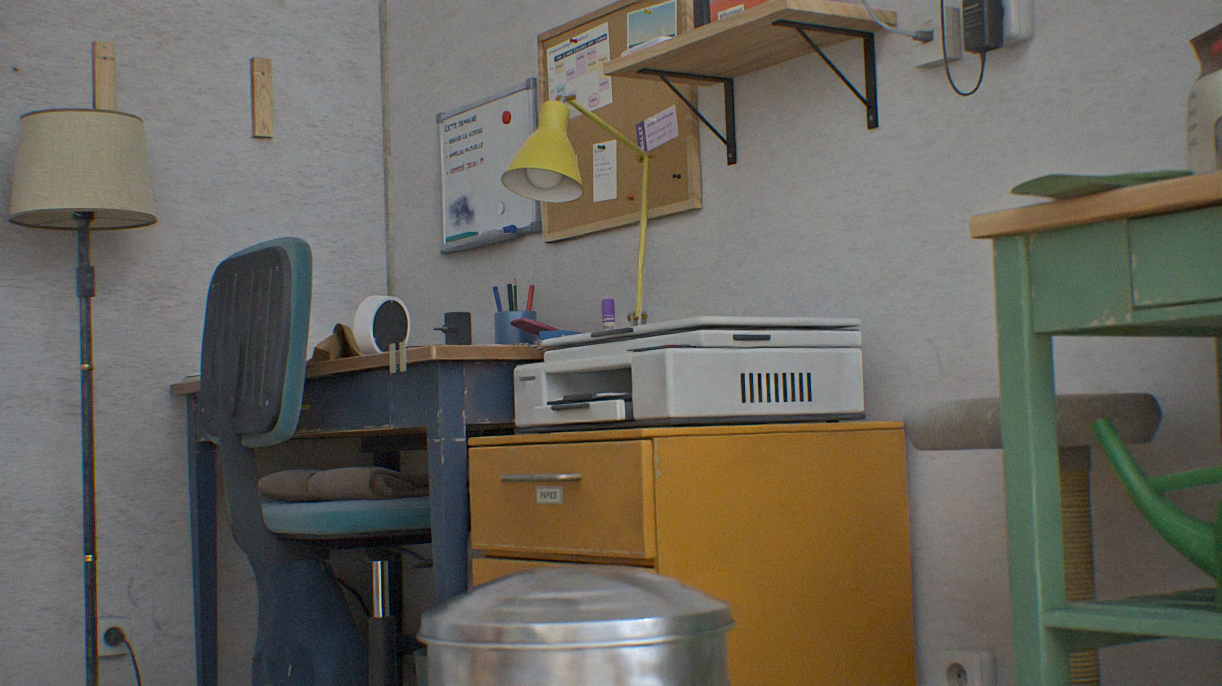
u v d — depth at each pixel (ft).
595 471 7.347
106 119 10.425
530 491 7.798
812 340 7.665
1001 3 7.308
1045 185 5.260
